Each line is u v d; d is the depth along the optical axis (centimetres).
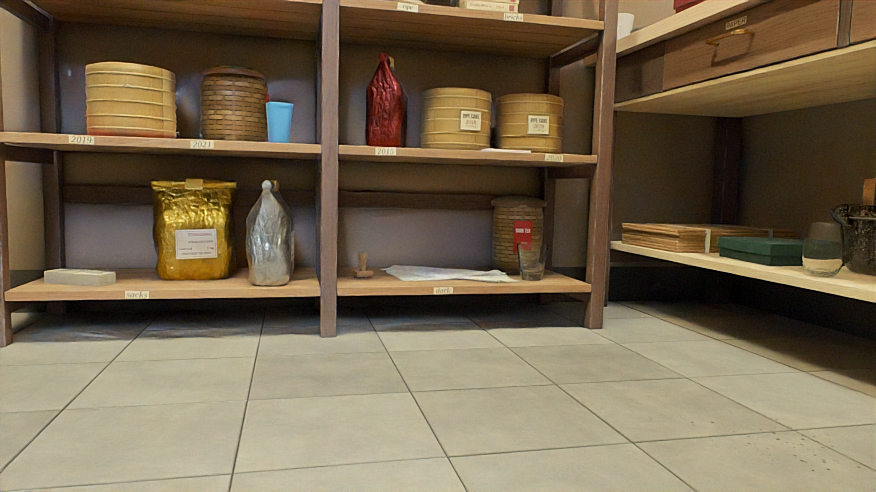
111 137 147.4
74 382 122.9
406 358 146.0
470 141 177.5
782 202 208.9
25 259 183.4
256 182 196.1
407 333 170.8
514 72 211.8
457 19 166.3
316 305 199.5
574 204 221.5
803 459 95.6
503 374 135.4
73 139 145.5
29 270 183.9
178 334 163.4
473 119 176.5
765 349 163.2
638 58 188.1
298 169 198.6
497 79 210.6
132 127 153.1
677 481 87.2
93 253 187.4
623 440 101.2
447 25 172.8
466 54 207.4
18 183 181.1
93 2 159.0
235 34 190.5
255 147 155.0
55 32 177.0
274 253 159.4
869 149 177.5
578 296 189.9
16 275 183.2
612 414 112.8
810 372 143.1
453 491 82.7
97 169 185.4
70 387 119.9
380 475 86.8
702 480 87.8
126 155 186.9
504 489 83.8
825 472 91.3
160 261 165.6
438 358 146.7
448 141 176.7
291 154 168.8
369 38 190.4
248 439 97.8
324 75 156.9
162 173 189.6
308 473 86.8
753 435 104.7
